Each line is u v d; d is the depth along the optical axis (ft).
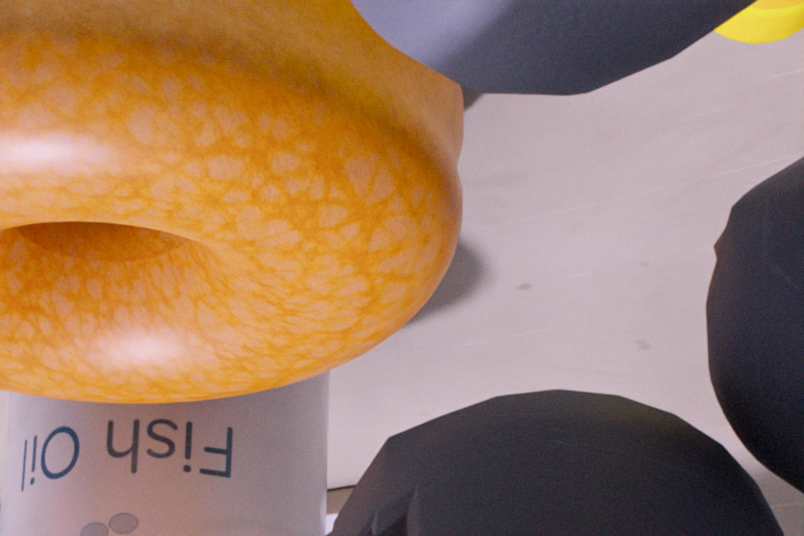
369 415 1.318
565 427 0.318
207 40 0.710
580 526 0.297
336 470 1.428
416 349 1.206
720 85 0.895
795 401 0.309
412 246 0.794
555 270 1.089
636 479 0.307
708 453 0.324
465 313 1.151
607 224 1.033
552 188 0.998
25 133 0.716
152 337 0.895
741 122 0.926
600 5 0.271
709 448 0.327
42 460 1.042
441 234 0.806
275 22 0.725
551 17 0.273
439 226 0.799
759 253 0.314
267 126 0.721
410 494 0.321
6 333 0.890
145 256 0.883
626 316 1.144
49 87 0.707
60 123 0.712
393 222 0.775
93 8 0.708
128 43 0.705
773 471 0.332
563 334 1.173
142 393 0.928
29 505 1.042
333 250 0.776
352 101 0.735
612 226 1.035
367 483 0.343
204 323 0.878
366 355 1.219
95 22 0.705
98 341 0.901
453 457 0.321
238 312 0.859
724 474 0.319
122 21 0.706
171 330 0.889
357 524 0.337
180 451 1.015
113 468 1.016
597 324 1.157
